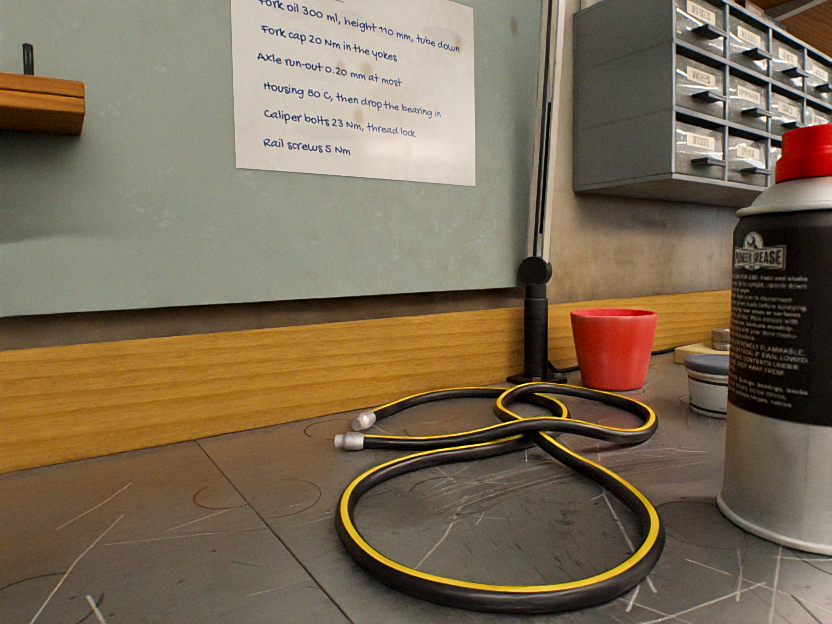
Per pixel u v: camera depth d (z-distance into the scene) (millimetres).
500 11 694
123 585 280
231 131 516
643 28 726
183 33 486
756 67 867
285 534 335
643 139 739
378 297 662
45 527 343
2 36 411
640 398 644
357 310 647
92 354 465
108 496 391
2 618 251
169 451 487
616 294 925
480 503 374
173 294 497
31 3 420
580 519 347
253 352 546
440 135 653
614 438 463
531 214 719
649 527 310
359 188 597
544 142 753
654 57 716
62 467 448
